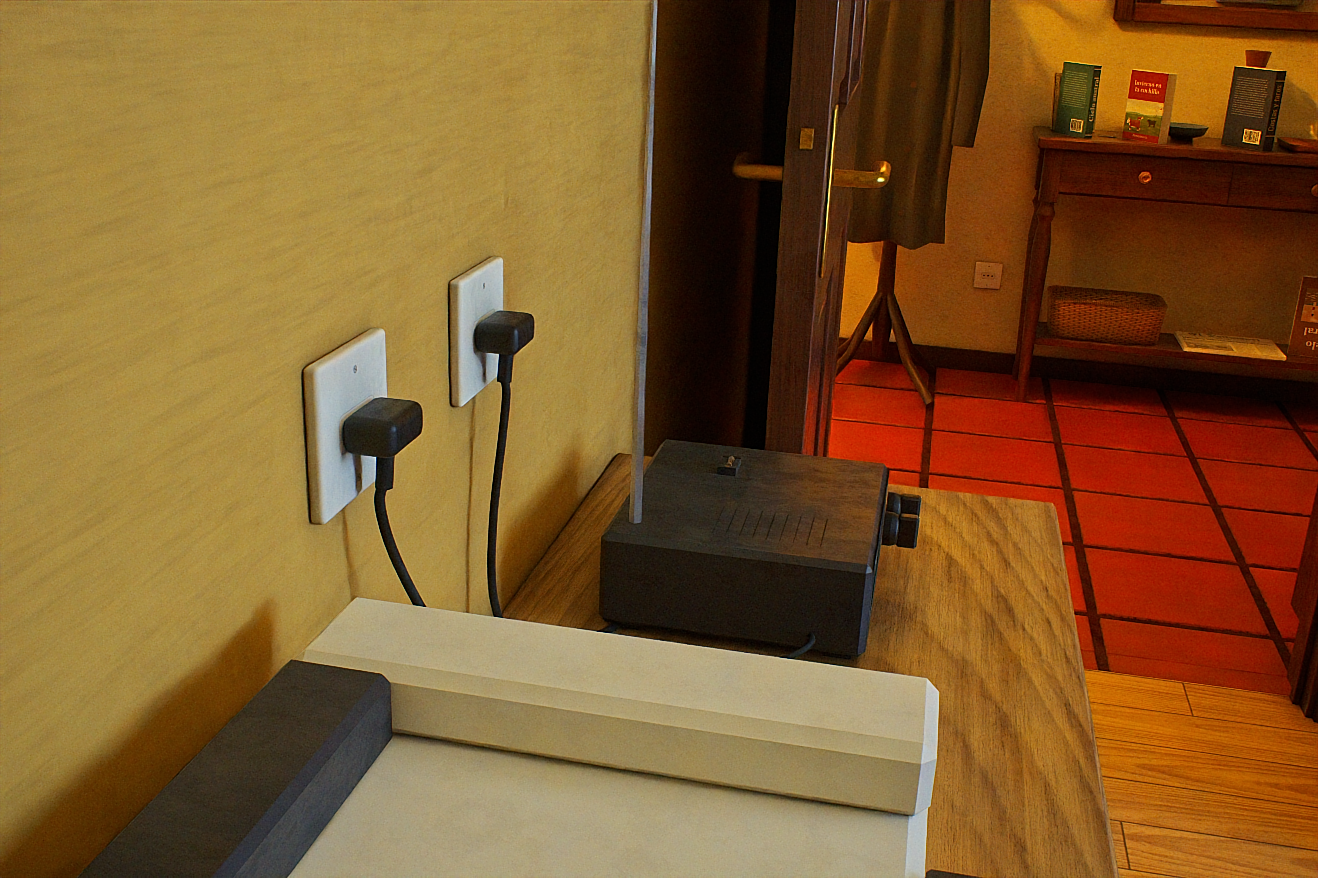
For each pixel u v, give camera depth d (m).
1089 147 3.704
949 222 4.189
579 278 1.140
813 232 1.282
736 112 1.887
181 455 0.546
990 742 0.865
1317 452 3.693
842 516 1.012
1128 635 2.600
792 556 0.941
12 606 0.450
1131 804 2.061
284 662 0.661
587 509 1.210
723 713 0.541
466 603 0.934
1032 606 1.057
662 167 1.428
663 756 0.548
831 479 1.085
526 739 0.560
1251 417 3.962
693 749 0.543
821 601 0.943
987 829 0.776
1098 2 3.886
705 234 1.743
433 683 0.563
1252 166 3.645
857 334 3.992
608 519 1.190
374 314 0.723
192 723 0.578
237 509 0.597
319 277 0.653
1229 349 3.883
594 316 1.206
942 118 3.675
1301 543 3.066
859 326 4.000
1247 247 4.014
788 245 1.291
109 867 0.435
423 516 0.832
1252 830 2.006
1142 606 2.724
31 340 0.445
